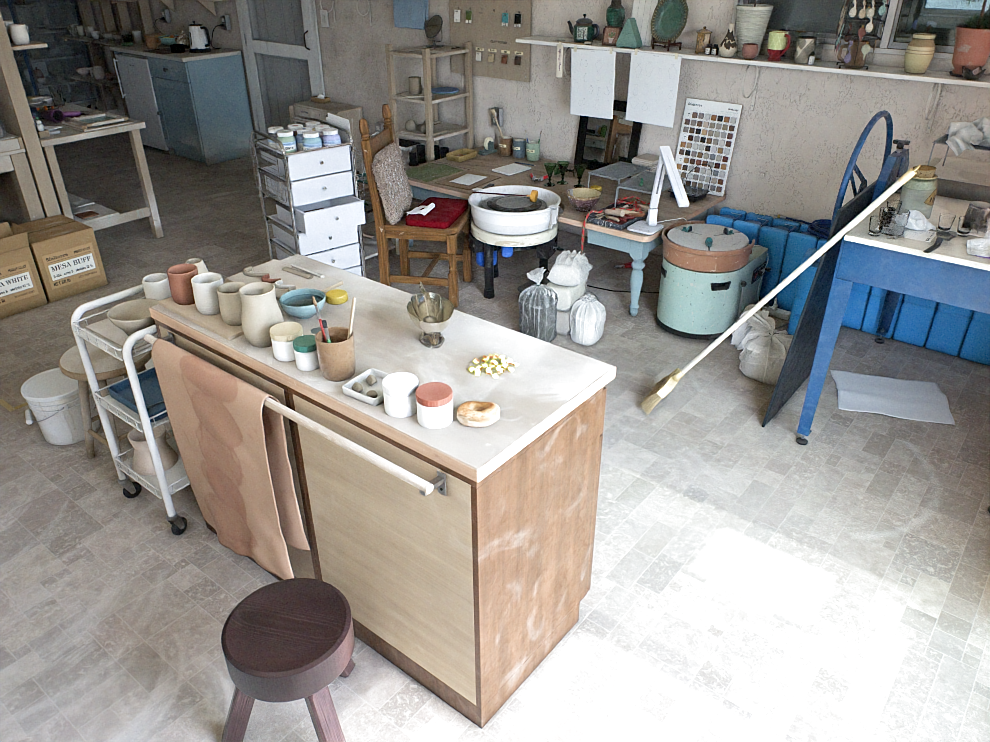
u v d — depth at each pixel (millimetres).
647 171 4313
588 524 2123
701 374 3573
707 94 4287
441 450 1616
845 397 3381
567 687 2096
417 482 1590
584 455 1958
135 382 2305
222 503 2236
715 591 2400
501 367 1905
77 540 2608
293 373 1899
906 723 1999
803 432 3051
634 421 3232
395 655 2133
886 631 2261
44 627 2281
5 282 4063
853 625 2281
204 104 6588
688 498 2793
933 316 3715
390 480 1787
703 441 3104
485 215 4057
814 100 3950
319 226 3773
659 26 4208
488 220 4059
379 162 3868
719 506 2753
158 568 2492
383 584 2012
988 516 2703
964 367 3624
